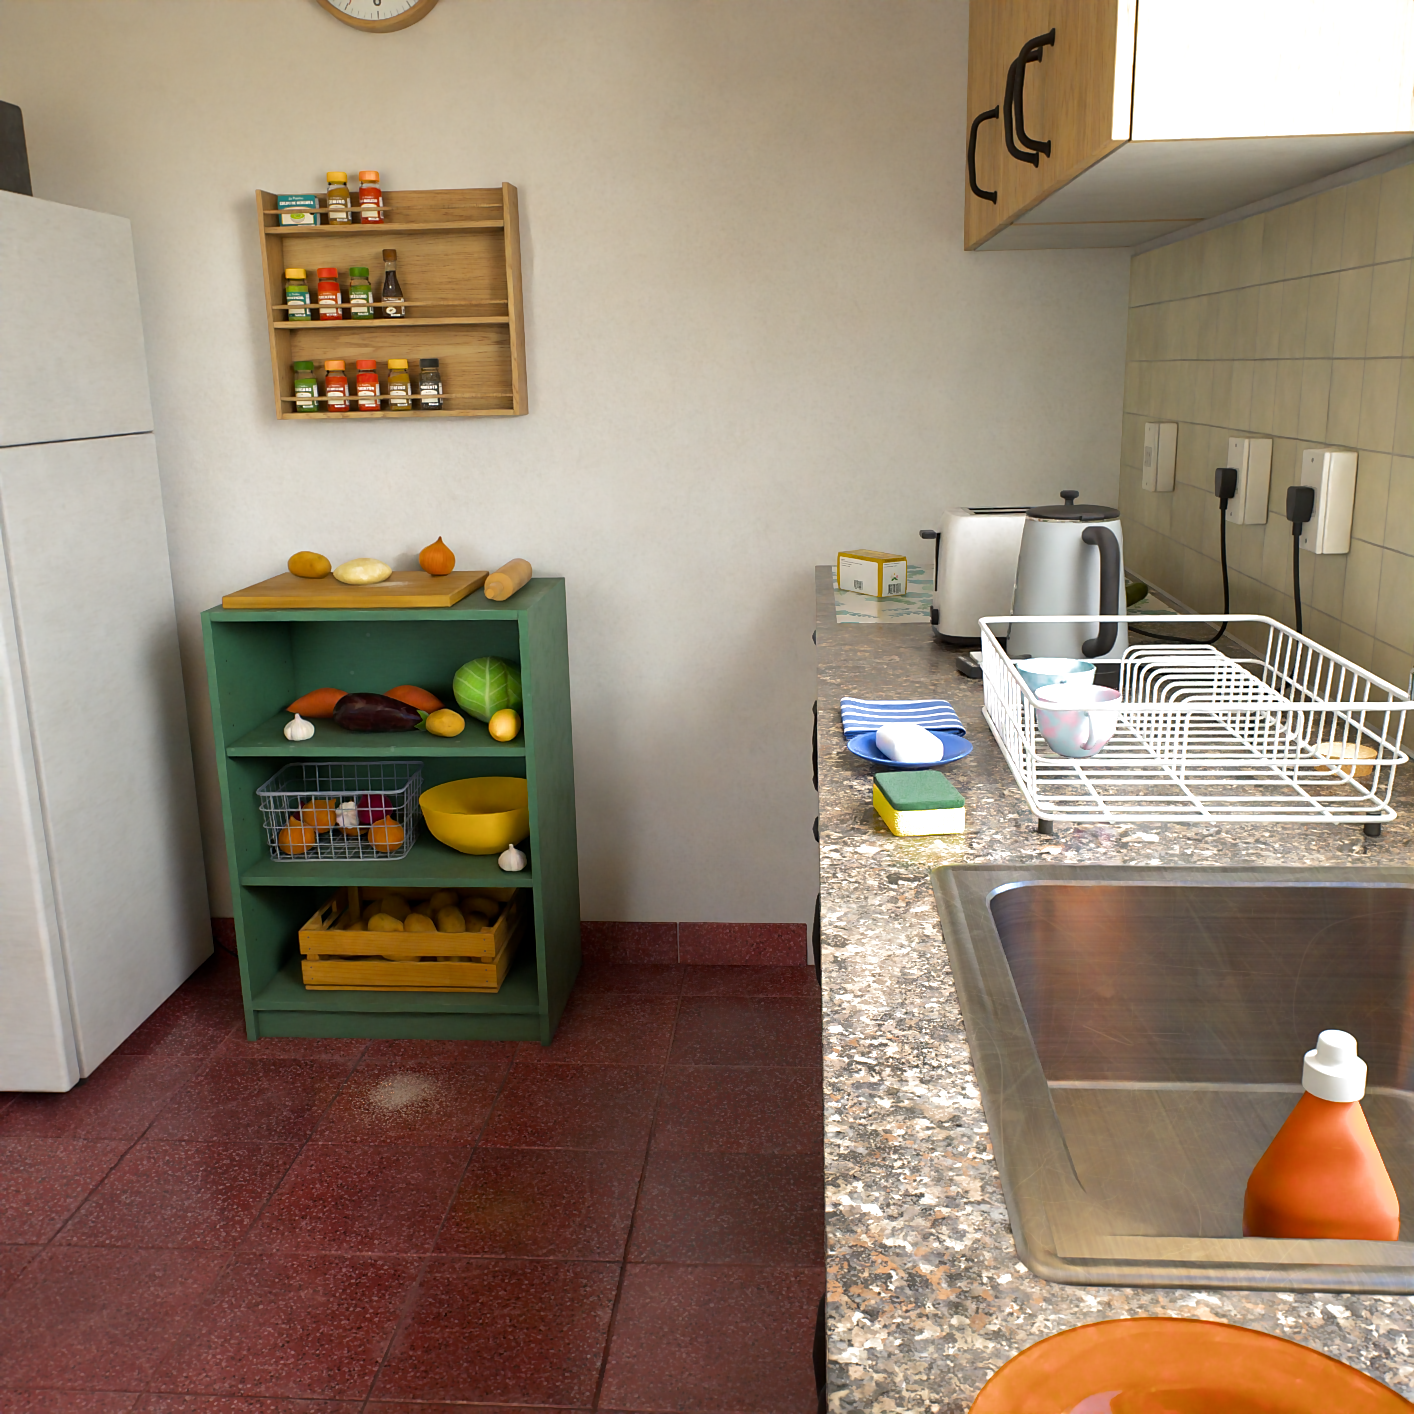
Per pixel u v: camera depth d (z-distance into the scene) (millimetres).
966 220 2641
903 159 2675
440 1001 2753
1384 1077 1108
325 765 3044
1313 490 1597
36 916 2438
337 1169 2336
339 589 2661
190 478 2930
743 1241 2122
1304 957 1097
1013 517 1973
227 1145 2417
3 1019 2493
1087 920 1105
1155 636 2047
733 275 2750
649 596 2919
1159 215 2090
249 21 2701
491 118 2711
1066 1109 1093
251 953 2769
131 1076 2662
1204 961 1104
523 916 3016
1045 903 1105
